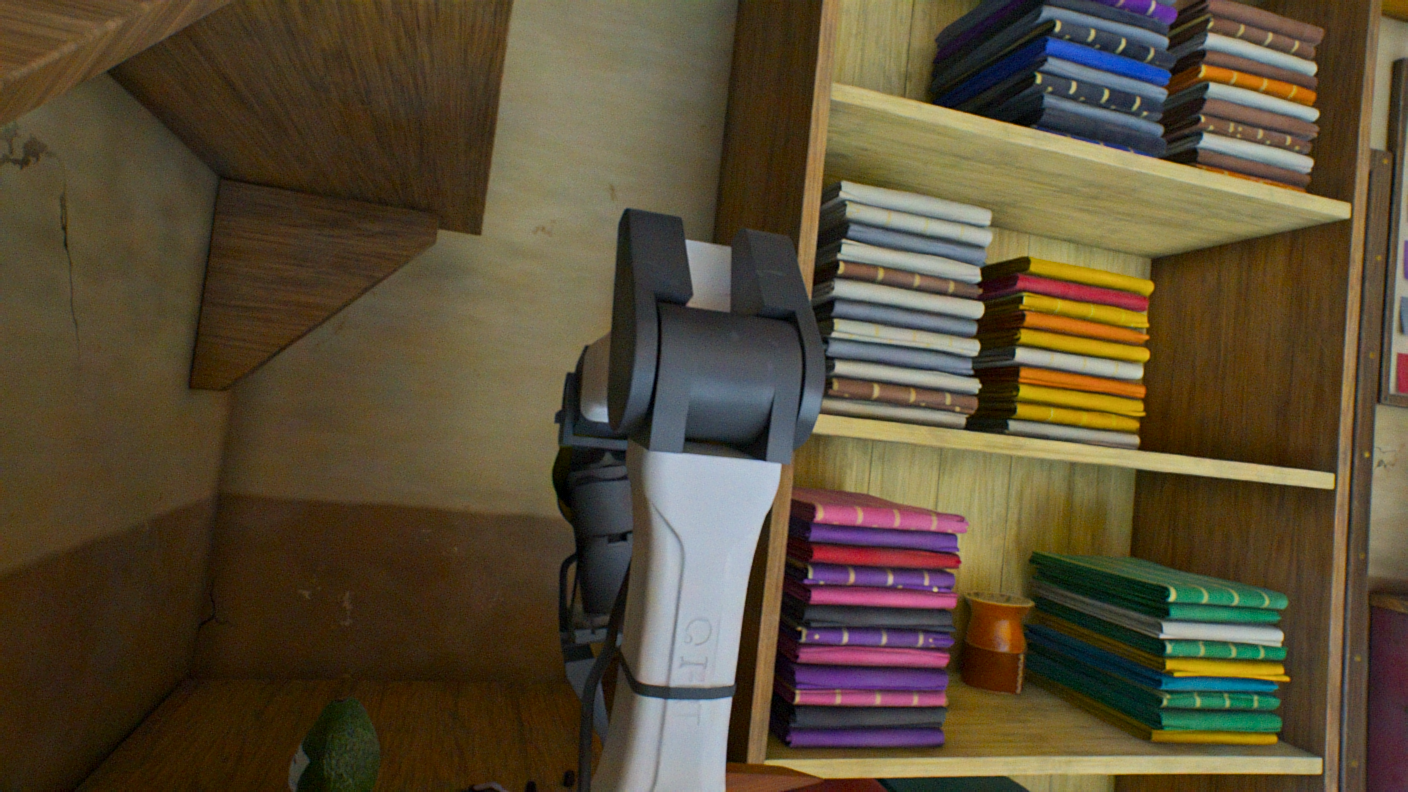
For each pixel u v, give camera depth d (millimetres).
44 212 537
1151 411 1384
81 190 581
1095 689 1127
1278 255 1201
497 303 1120
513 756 844
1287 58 1119
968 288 971
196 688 938
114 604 735
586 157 1161
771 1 1071
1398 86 1595
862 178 1158
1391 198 1579
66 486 614
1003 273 1046
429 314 1095
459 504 1098
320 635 1045
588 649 592
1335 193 1134
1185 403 1321
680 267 398
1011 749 962
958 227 962
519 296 1129
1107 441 1013
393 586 1071
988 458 1318
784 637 946
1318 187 1157
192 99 628
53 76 263
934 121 934
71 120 557
